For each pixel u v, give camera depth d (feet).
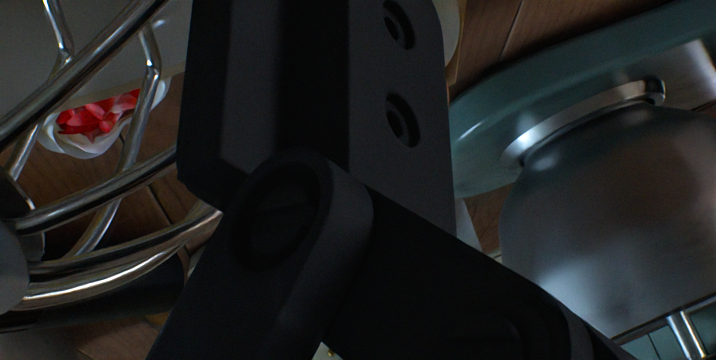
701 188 2.188
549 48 2.220
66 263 0.405
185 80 0.326
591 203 2.228
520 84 2.206
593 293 2.195
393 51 0.342
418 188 0.322
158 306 2.366
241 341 0.261
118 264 0.416
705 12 2.269
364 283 0.270
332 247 0.264
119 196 0.376
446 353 0.238
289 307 0.259
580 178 2.259
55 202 0.373
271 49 0.329
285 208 0.279
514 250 2.384
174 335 0.279
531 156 2.483
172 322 0.282
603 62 2.215
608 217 2.200
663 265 2.140
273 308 0.259
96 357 3.415
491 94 2.227
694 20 2.261
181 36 0.891
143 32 0.594
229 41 0.312
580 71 2.205
